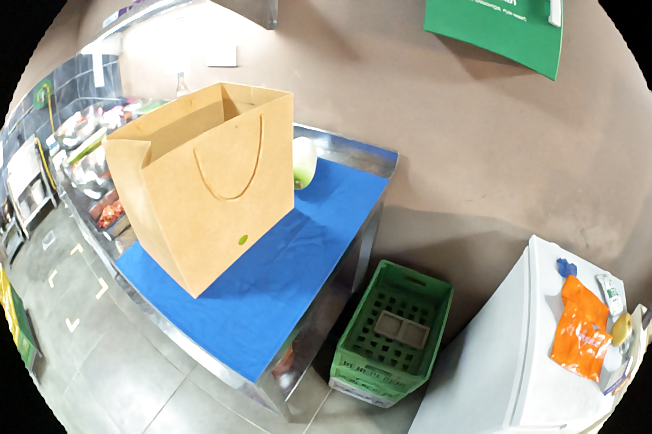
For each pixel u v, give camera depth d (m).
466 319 1.121
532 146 0.611
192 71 0.999
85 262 1.420
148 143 0.382
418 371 0.847
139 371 0.998
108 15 0.970
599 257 0.622
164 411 0.876
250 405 1.009
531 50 0.376
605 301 0.476
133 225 0.487
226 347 0.411
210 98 0.572
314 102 0.864
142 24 0.931
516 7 0.329
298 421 0.978
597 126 0.444
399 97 0.732
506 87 0.562
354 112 0.825
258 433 0.906
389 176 0.813
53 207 1.792
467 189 0.795
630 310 0.561
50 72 1.185
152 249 0.475
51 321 0.957
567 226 0.661
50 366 0.683
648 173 0.337
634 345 0.263
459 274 0.997
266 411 0.998
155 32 0.937
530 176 0.661
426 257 1.027
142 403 0.865
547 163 0.609
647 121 0.250
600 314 0.436
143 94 1.253
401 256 1.083
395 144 0.827
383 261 1.047
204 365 0.951
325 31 0.695
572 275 0.538
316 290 0.516
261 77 0.886
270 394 0.519
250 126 0.439
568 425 0.237
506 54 0.416
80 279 1.305
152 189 0.315
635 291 0.520
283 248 0.586
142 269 0.502
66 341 0.920
